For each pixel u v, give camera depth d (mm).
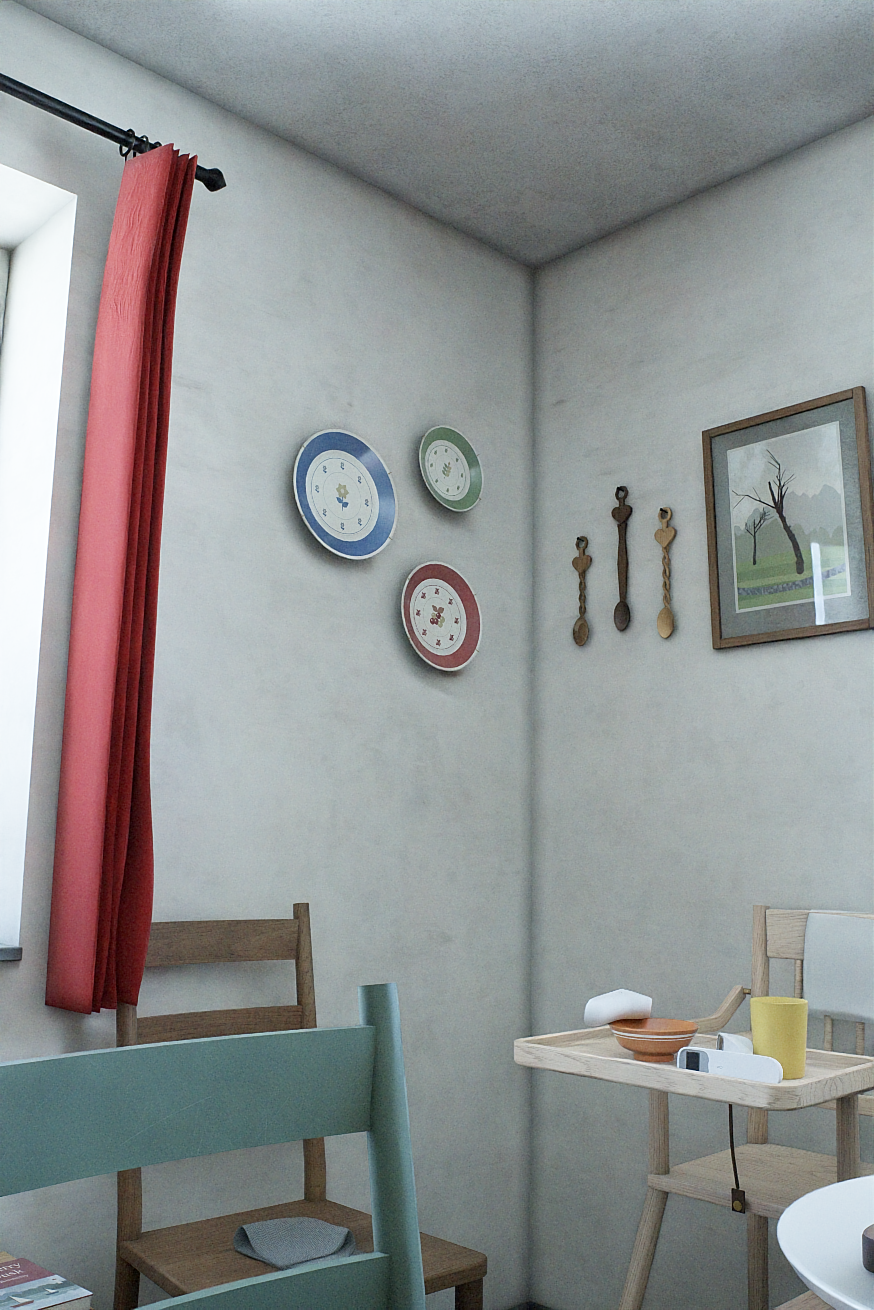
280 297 2208
